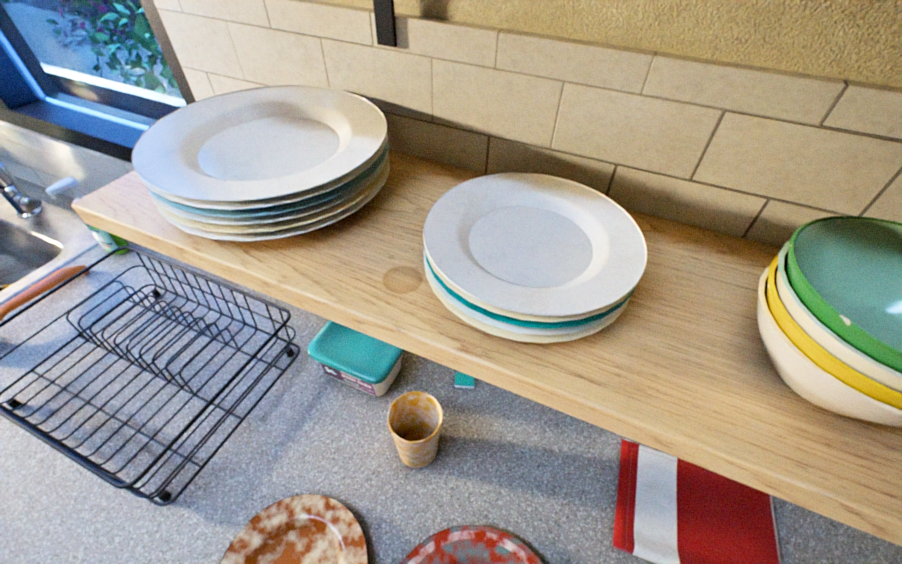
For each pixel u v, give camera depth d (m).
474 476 0.648
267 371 0.744
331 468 0.653
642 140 0.431
